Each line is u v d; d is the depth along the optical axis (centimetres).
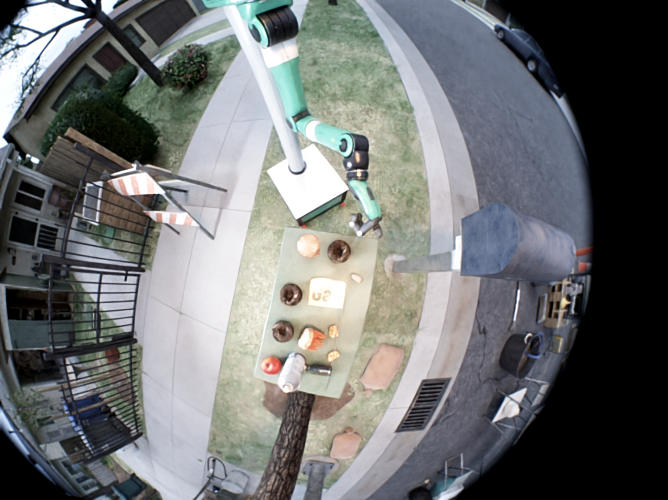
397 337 114.2
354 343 53.6
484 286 91.1
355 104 171.6
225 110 228.3
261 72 58.9
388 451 73.6
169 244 201.8
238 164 196.1
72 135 98.8
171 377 163.4
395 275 126.5
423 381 93.1
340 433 100.7
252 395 136.5
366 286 57.2
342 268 61.3
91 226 293.5
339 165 162.8
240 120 213.3
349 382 116.3
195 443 131.2
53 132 125.9
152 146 214.5
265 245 167.6
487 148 106.6
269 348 62.1
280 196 173.9
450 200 120.4
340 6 249.4
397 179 142.5
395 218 136.9
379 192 145.9
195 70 235.9
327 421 109.3
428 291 113.0
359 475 68.4
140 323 193.2
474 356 76.5
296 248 68.0
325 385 52.2
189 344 166.3
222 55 285.5
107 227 261.0
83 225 291.9
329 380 52.4
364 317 54.9
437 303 107.8
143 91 381.3
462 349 85.6
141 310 196.6
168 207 215.8
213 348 157.9
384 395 101.7
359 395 109.5
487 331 77.4
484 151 108.5
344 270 60.9
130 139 180.7
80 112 116.3
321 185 133.0
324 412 112.8
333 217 154.5
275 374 58.7
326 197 129.8
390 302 123.8
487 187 104.3
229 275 170.0
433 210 124.6
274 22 28.0
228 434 128.5
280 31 30.6
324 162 136.2
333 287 60.6
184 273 186.3
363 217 146.3
